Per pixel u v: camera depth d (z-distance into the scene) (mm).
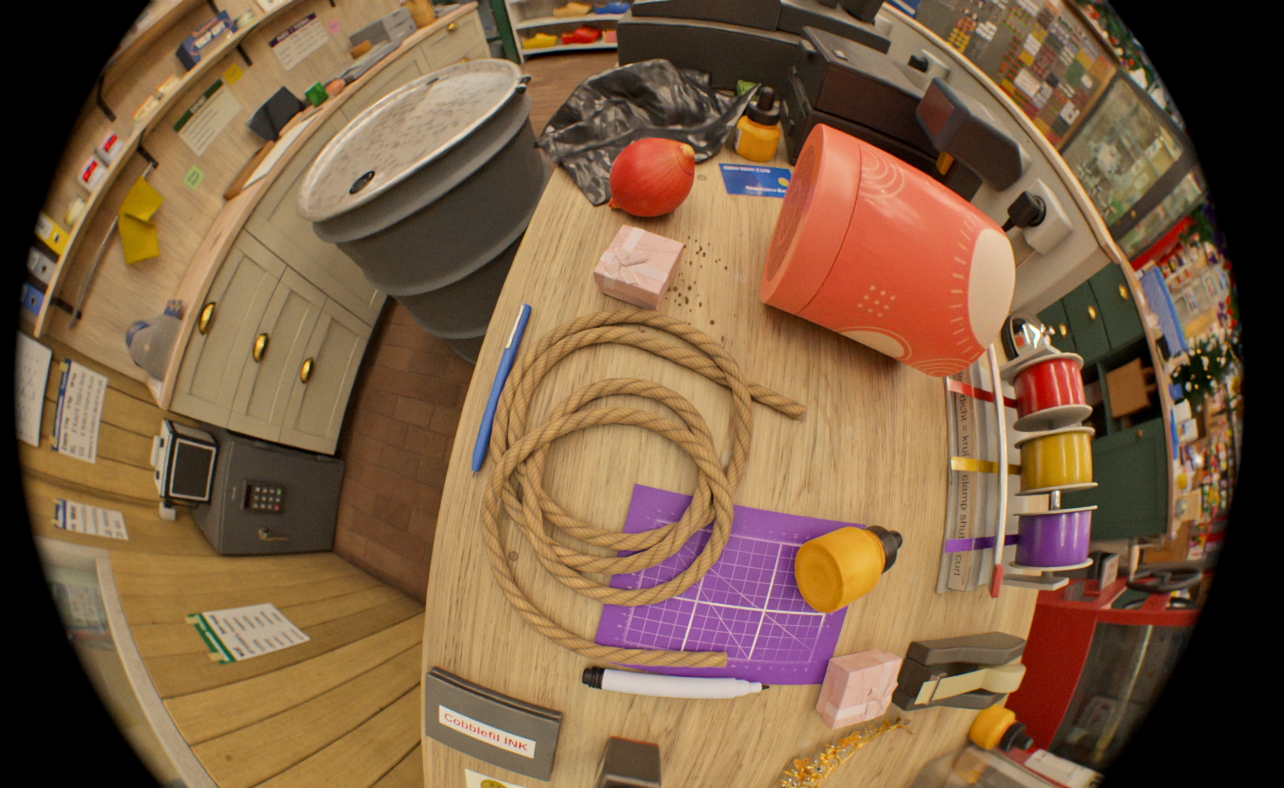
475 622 202
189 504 527
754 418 239
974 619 166
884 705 132
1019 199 175
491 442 231
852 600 153
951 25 831
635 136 323
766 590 200
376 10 704
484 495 211
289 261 736
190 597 252
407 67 871
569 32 1991
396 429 1206
